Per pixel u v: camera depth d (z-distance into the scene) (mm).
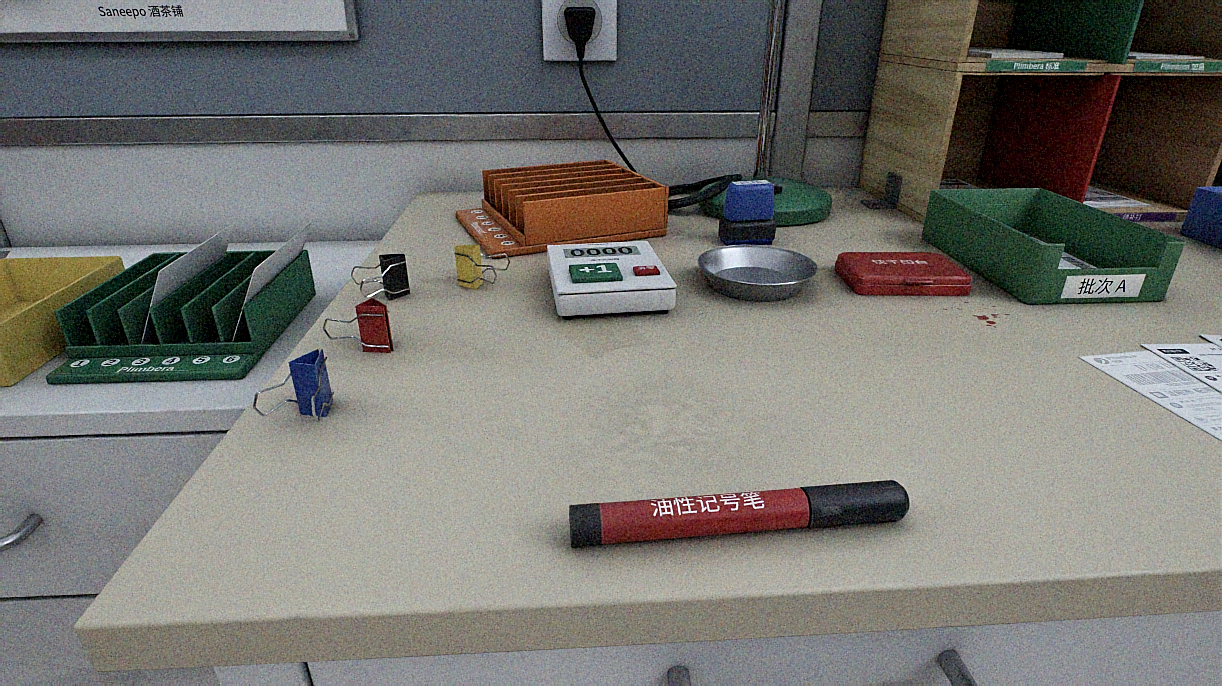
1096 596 266
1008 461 329
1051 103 717
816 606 258
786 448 338
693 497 279
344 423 358
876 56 797
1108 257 563
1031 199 646
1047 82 722
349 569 264
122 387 511
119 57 744
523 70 778
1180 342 449
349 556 270
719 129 820
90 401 492
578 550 274
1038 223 646
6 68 741
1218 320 482
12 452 490
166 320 545
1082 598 266
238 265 618
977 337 455
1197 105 705
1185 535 282
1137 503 300
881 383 398
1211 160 691
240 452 334
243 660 251
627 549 274
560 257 529
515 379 401
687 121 813
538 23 758
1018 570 264
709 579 260
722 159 841
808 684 317
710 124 817
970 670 321
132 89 759
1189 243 646
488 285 540
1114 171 816
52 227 822
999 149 806
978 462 328
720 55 785
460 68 773
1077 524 288
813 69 793
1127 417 365
